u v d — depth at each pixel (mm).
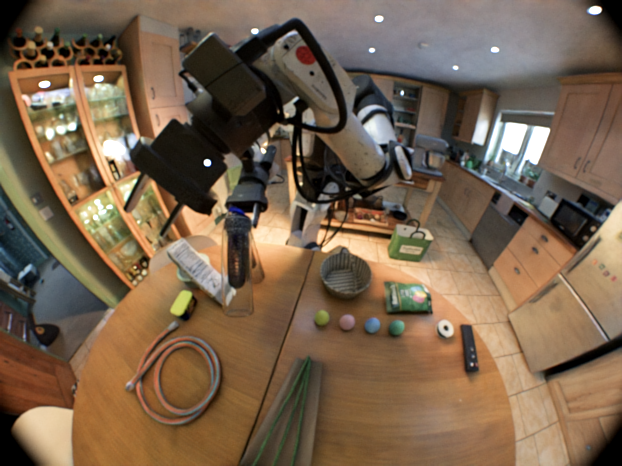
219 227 2049
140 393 171
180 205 148
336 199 266
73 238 535
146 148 99
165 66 708
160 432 121
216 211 2056
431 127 2537
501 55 546
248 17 747
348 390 278
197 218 1648
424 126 2576
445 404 201
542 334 431
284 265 621
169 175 123
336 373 316
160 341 316
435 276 1388
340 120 110
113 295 879
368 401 251
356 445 167
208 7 491
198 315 419
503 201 1148
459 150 2412
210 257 636
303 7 694
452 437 128
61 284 761
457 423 151
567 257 405
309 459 135
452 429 144
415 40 959
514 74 667
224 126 121
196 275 414
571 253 375
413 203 2725
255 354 349
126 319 331
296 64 111
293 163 195
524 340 564
